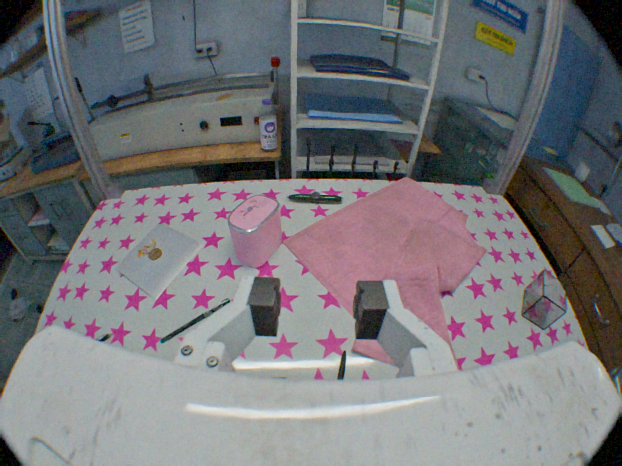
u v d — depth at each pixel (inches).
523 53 36.66
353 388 2.00
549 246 26.55
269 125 34.24
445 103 50.15
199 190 24.91
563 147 52.11
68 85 13.84
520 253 19.86
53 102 39.10
